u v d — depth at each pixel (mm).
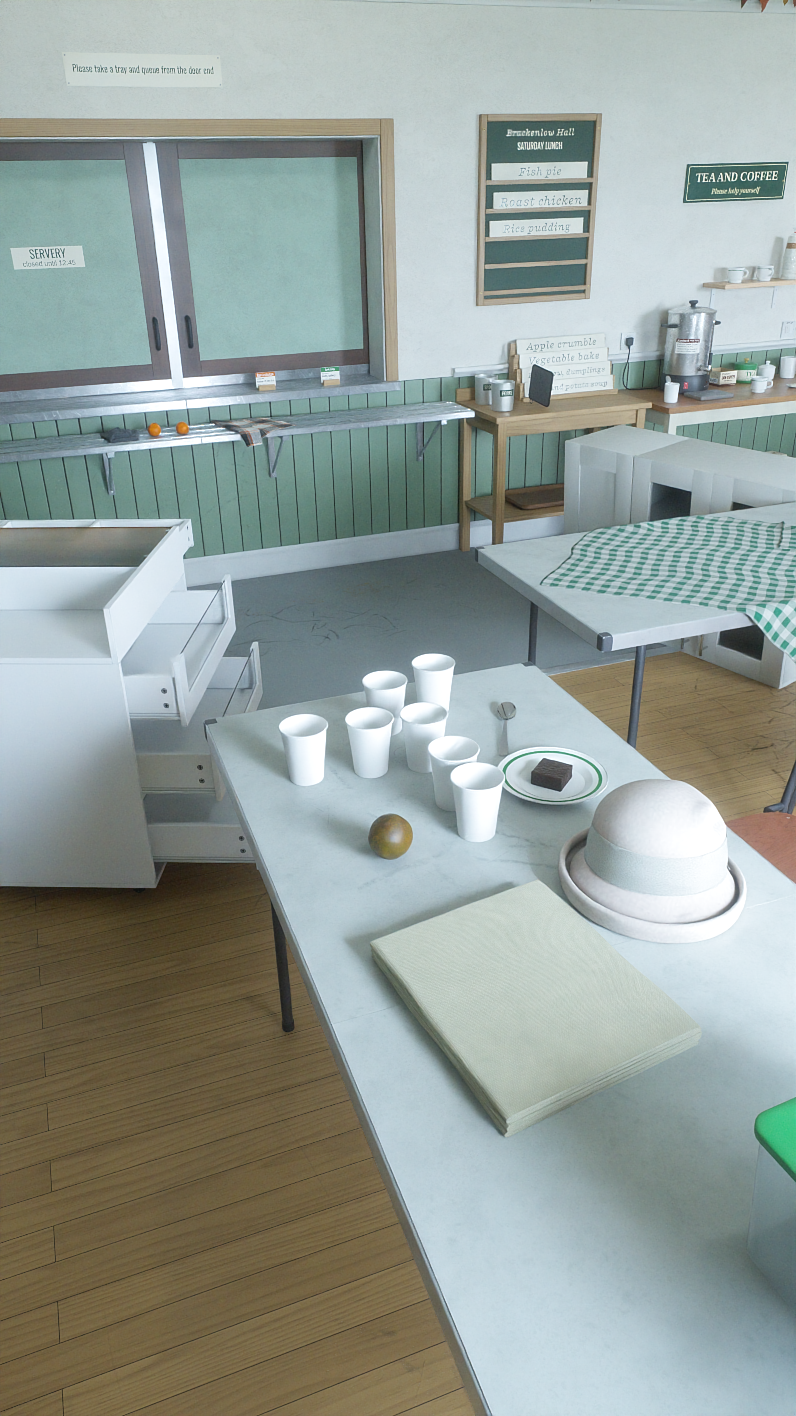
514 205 4660
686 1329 929
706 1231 1015
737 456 3810
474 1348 918
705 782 3166
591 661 4004
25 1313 1703
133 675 2387
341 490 4988
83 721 2412
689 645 4022
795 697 3680
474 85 4402
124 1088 2127
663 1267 983
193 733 2782
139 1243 1810
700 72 4717
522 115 4496
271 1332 1663
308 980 1367
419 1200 1054
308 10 4068
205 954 2499
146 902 2692
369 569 5081
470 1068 1171
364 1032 1267
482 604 4603
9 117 3882
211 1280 1745
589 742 1923
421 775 1829
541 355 4938
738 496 3588
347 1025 1279
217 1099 2094
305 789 1795
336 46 4157
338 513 5035
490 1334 929
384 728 1775
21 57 3816
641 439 4125
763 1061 1210
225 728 2012
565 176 4683
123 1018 2310
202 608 2914
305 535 5025
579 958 1332
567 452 4202
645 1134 1120
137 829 2552
